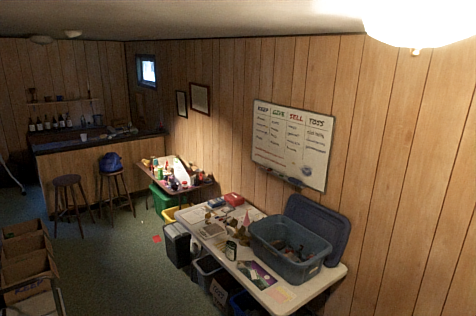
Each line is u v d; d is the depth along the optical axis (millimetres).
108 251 3535
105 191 4461
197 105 3759
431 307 1838
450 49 1537
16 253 3236
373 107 1919
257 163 2966
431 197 1730
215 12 1045
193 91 3769
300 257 2301
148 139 4651
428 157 1707
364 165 2040
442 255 1736
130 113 6025
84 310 2733
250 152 3050
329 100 2178
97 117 5404
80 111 5477
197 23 1507
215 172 3697
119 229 3970
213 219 2880
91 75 5429
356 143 2061
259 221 2443
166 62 4290
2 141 4898
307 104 2348
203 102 3622
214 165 3687
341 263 2313
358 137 2041
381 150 1925
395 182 1887
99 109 5665
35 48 4835
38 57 4890
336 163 2223
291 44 2375
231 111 3197
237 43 2919
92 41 5295
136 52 5197
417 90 1694
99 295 2903
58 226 4005
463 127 1549
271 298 1972
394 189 1899
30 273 2988
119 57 5633
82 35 3440
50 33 3084
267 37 2566
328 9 918
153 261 3385
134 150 4562
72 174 3829
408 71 1715
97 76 5493
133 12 1093
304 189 2530
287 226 2505
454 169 1613
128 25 1738
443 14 633
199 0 794
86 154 4159
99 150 4250
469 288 1652
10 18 1450
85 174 4223
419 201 1788
